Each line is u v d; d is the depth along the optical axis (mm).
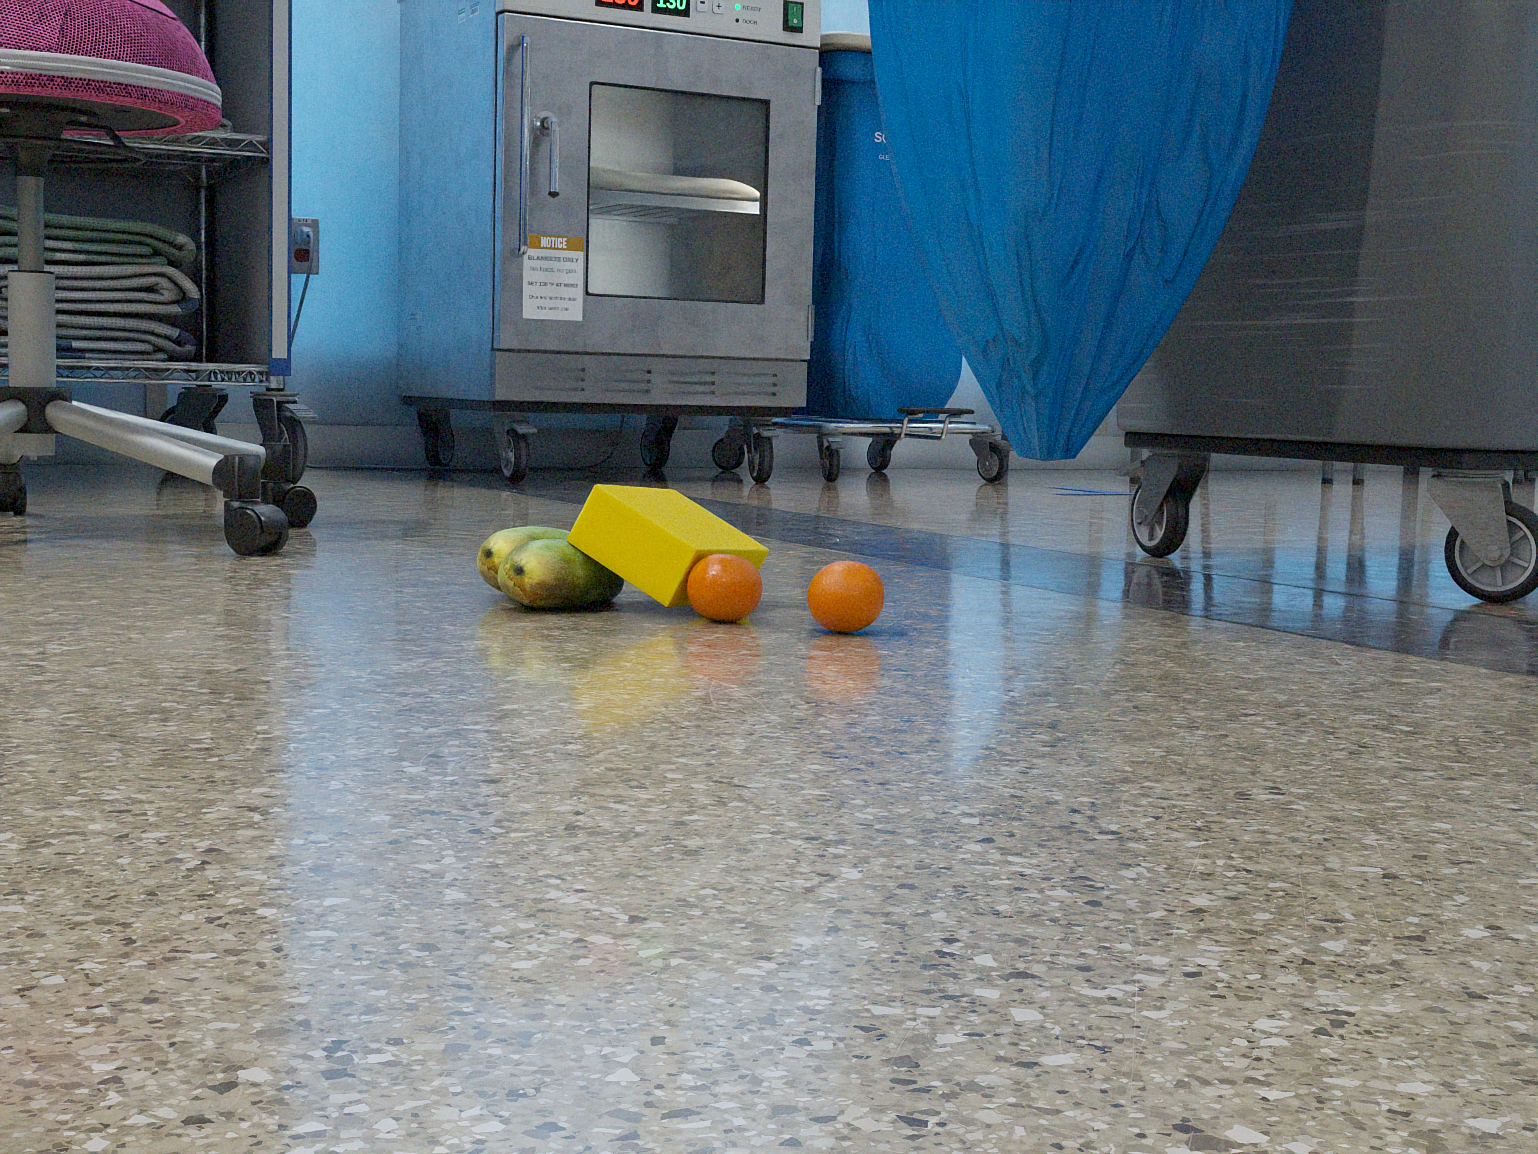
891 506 3164
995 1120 514
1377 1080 552
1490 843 854
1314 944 688
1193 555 2355
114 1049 549
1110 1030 589
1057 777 974
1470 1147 504
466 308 3601
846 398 4007
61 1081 523
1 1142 481
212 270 3773
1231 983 640
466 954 648
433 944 659
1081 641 1510
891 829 849
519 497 3132
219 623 1476
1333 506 3526
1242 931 702
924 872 775
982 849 817
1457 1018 610
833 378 3993
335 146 3964
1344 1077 554
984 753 1033
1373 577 2127
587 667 1302
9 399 2139
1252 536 2706
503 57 3405
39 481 3207
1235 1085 545
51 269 3220
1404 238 1865
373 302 4031
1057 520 2931
